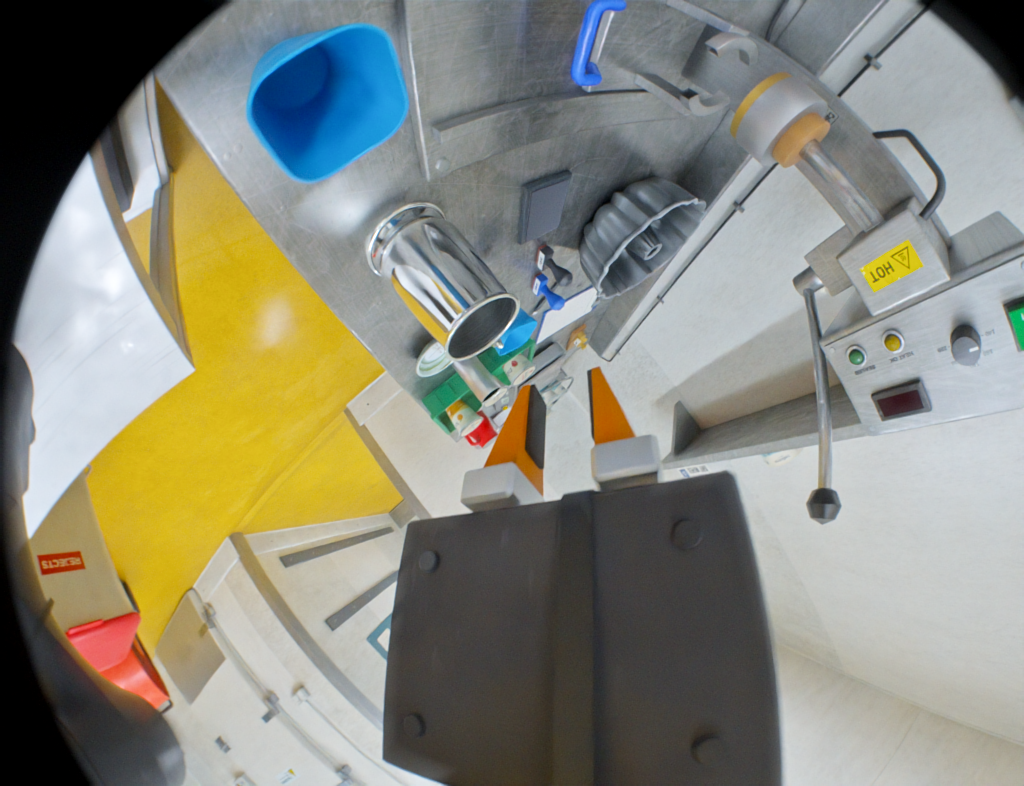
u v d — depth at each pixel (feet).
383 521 14.953
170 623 3.652
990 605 1.168
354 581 9.086
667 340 3.239
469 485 0.308
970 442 1.092
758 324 2.184
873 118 0.536
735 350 2.577
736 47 0.311
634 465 0.264
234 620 4.581
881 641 2.851
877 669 3.176
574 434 6.628
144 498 2.053
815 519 0.904
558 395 4.557
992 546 1.097
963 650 1.532
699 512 0.213
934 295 0.411
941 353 0.473
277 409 3.922
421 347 1.491
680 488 0.227
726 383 2.959
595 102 0.605
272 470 4.900
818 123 0.359
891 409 0.697
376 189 0.574
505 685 0.189
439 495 5.990
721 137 1.127
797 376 2.187
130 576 2.090
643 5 0.275
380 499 13.020
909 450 1.592
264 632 4.781
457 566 0.250
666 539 0.211
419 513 5.870
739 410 3.055
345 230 0.617
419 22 0.193
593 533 0.230
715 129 1.106
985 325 0.318
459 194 0.797
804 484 2.860
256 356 2.838
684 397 3.699
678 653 0.171
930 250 0.339
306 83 0.195
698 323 2.715
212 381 2.399
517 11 0.249
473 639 0.213
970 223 0.494
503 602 0.222
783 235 1.496
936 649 1.926
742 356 2.556
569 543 0.225
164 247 0.528
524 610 0.215
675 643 0.175
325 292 0.746
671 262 2.427
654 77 0.550
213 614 4.332
